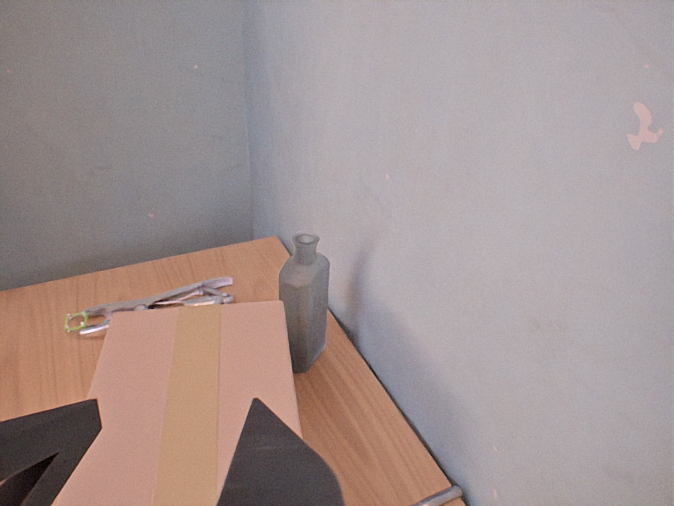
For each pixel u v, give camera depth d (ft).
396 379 1.956
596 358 1.055
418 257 1.623
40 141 2.654
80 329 2.085
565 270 1.083
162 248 3.331
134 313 1.669
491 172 1.231
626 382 0.998
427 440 1.826
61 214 2.910
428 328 1.657
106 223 3.064
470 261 1.380
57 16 2.394
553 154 1.048
